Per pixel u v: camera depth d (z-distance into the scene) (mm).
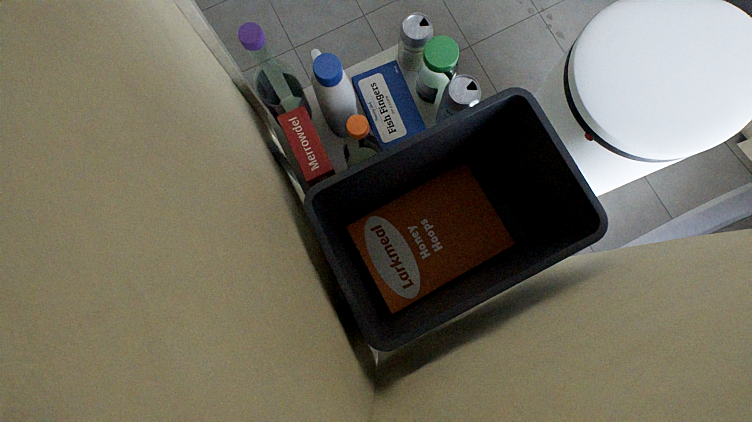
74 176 144
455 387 411
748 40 833
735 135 1524
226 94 574
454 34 1614
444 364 518
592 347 334
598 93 819
